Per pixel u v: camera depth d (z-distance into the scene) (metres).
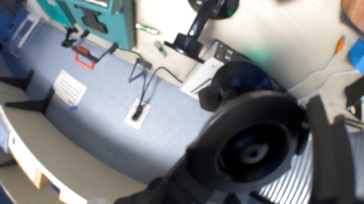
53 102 0.475
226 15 0.148
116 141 0.480
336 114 0.123
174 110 0.541
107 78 0.540
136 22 0.269
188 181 0.052
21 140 0.185
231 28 0.174
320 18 0.060
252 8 0.123
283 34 0.123
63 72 0.517
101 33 0.294
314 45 0.093
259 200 0.369
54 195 0.302
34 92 0.465
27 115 0.309
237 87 0.109
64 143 0.368
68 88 0.502
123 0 0.175
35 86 0.474
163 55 0.336
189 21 0.205
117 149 0.471
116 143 0.477
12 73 0.454
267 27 0.132
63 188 0.179
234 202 0.392
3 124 0.210
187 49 0.135
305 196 0.164
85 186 0.232
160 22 0.239
